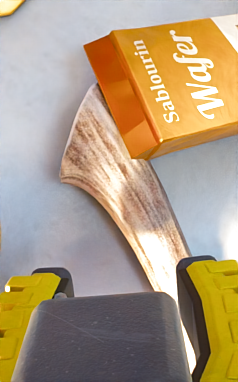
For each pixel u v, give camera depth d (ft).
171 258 0.765
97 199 0.791
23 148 0.819
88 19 0.883
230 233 0.877
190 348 0.774
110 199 0.767
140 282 0.826
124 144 0.762
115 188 0.759
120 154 0.756
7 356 0.414
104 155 0.751
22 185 0.808
